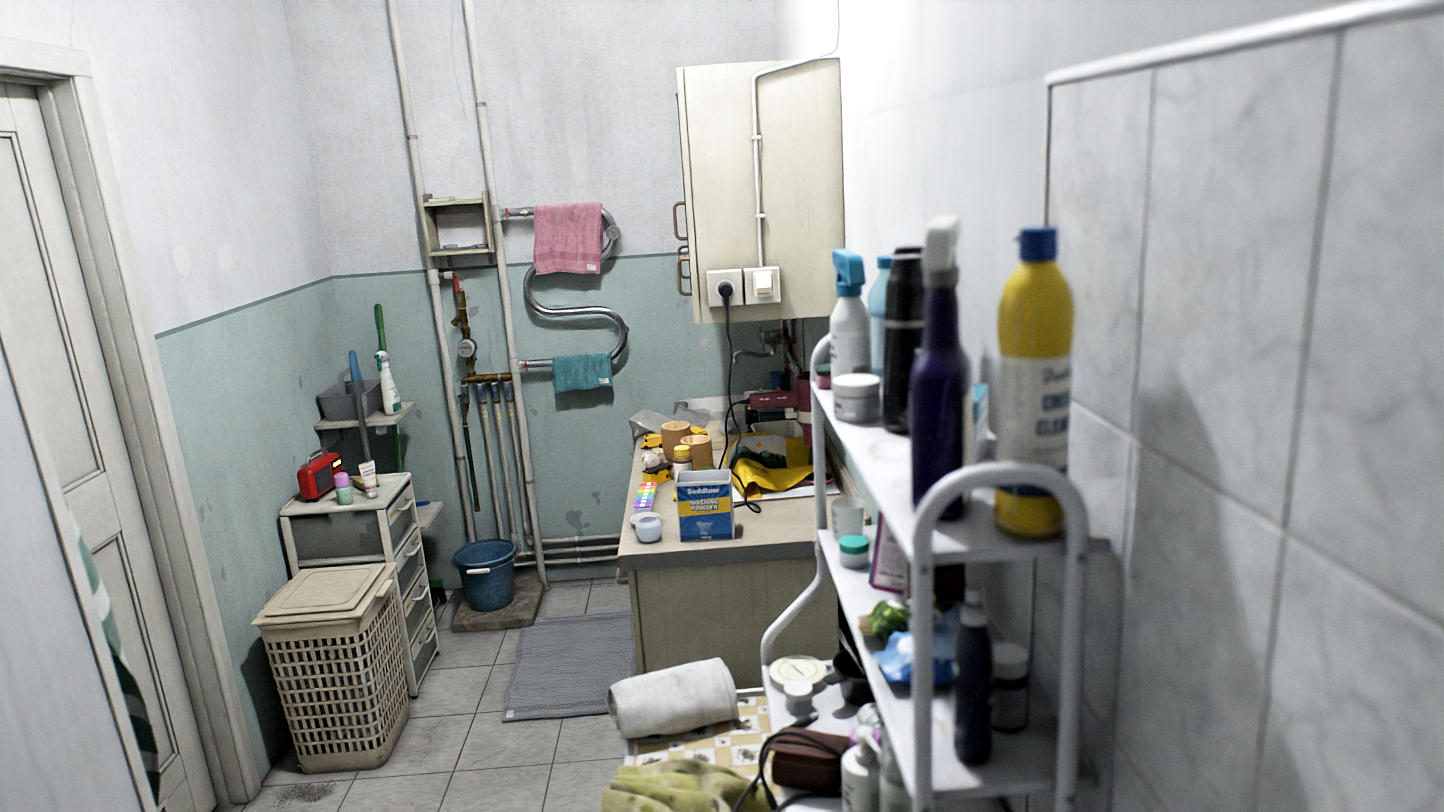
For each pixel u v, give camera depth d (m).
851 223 2.101
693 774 1.356
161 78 2.520
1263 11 0.580
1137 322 0.756
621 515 3.933
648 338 3.729
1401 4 0.455
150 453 2.393
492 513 3.907
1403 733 0.492
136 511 2.399
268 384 3.014
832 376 1.327
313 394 3.358
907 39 1.474
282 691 2.706
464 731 2.968
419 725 3.017
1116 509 0.819
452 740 2.926
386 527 2.993
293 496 3.137
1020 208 1.028
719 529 2.144
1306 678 0.570
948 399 0.844
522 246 3.609
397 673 2.948
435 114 3.463
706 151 2.127
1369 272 0.492
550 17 3.388
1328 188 0.519
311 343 3.373
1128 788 0.836
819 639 2.203
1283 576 0.586
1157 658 0.763
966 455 0.872
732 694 1.497
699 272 2.202
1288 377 0.567
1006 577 1.171
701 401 3.745
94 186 2.208
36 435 1.165
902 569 1.274
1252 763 0.636
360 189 3.526
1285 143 0.554
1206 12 0.642
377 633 2.932
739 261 2.199
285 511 2.964
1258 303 0.592
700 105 2.099
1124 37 0.762
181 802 2.505
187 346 2.551
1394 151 0.469
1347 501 0.522
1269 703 0.611
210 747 2.622
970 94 1.176
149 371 2.350
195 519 2.505
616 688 1.484
